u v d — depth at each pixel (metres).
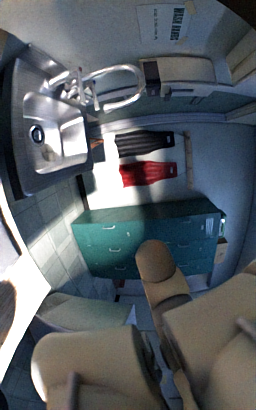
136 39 0.199
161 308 0.064
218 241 1.624
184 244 1.516
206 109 1.159
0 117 0.154
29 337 0.523
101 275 1.813
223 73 0.352
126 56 0.273
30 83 0.176
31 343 0.505
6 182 0.211
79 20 0.091
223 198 1.746
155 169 1.610
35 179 0.253
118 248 1.596
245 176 1.603
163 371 1.107
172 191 1.765
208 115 1.280
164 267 0.078
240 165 1.558
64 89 0.315
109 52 0.238
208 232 1.443
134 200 1.844
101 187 1.806
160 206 1.711
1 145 0.179
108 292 2.321
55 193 1.321
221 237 1.540
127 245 1.574
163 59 0.292
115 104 0.311
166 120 1.350
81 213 1.846
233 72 0.258
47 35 0.094
